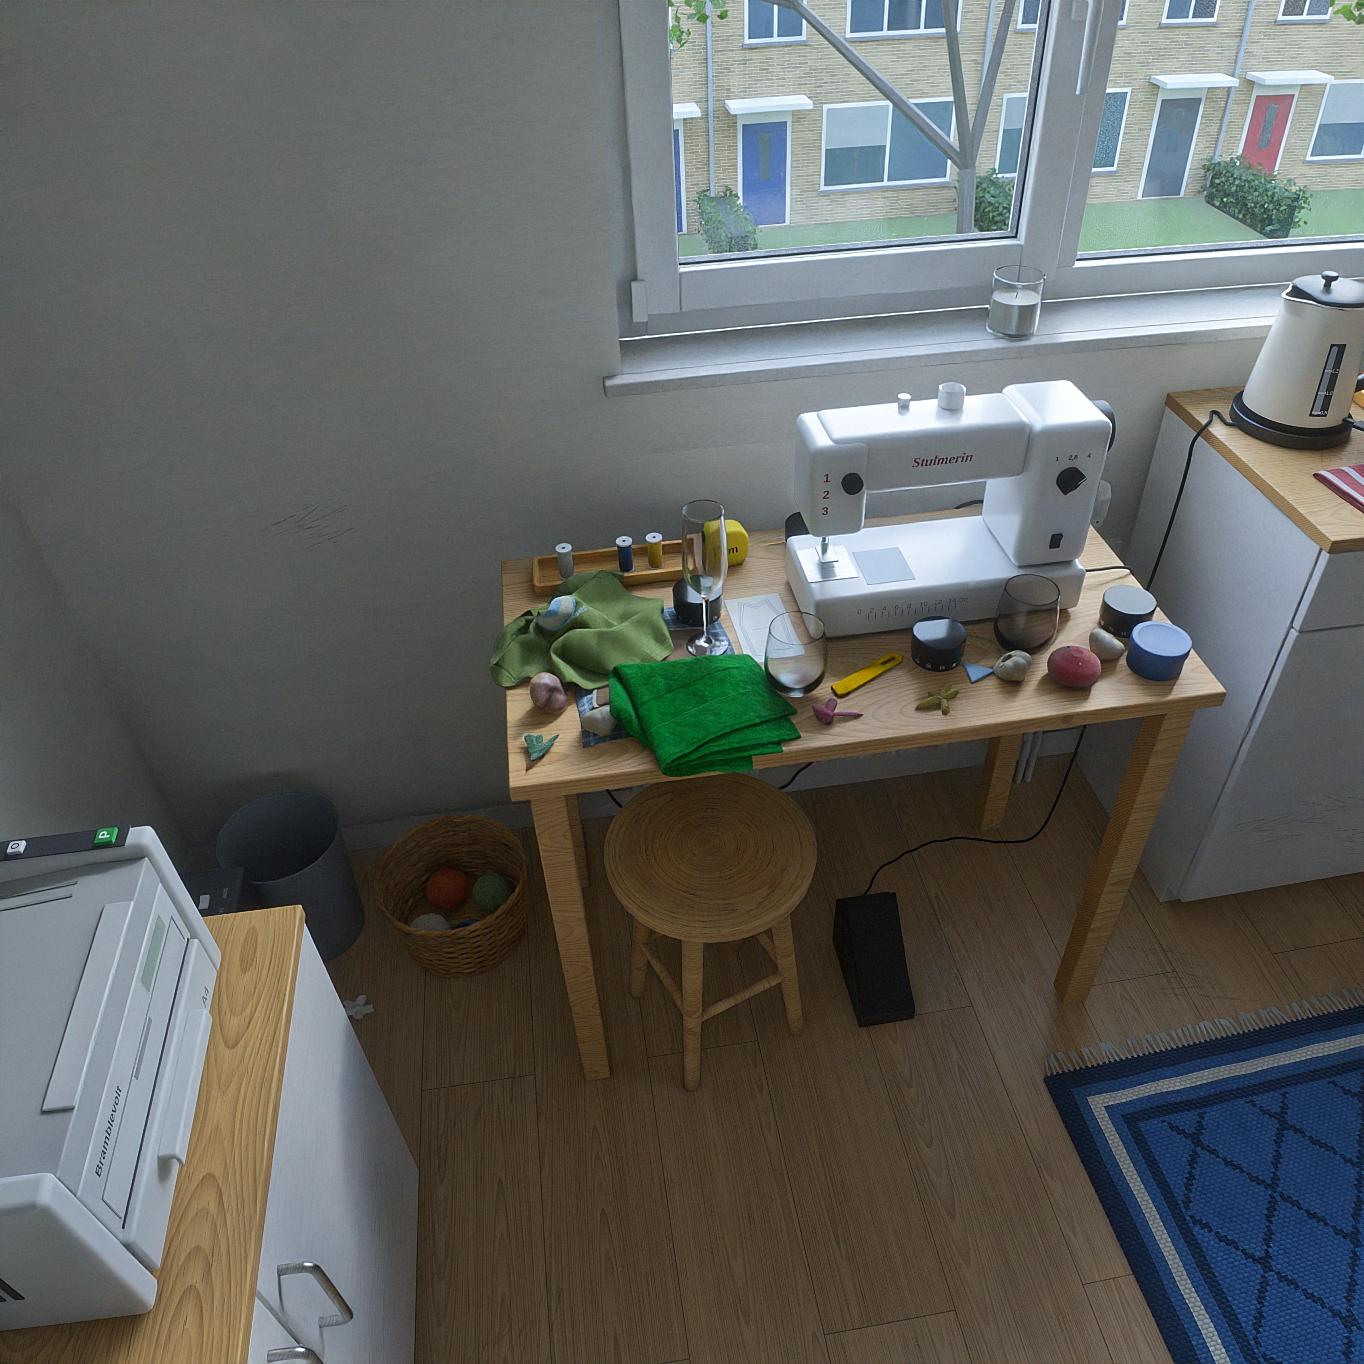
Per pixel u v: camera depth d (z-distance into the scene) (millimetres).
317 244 1424
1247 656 1627
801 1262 1545
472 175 1398
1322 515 1446
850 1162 1656
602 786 1301
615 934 2008
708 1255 1558
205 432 1572
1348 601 1480
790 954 1685
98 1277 795
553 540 1784
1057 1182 1615
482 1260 1564
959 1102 1724
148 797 1952
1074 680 1350
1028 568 1452
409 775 2082
